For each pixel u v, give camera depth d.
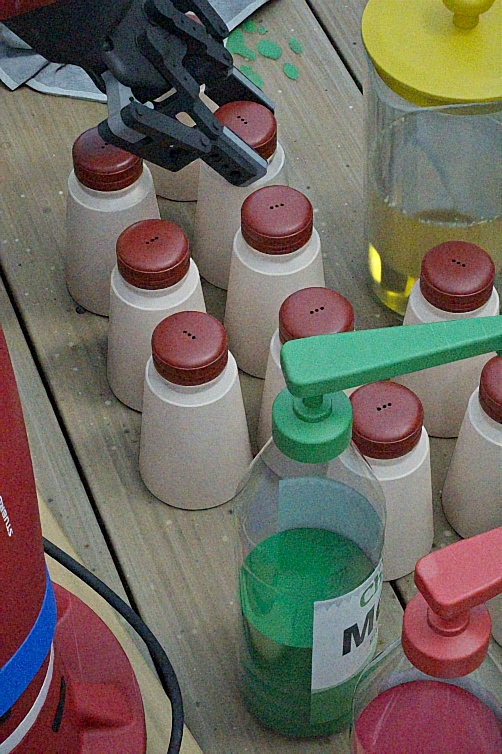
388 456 0.905
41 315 1.087
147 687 0.919
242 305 1.024
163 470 0.984
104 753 0.886
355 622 0.837
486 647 0.697
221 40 1.040
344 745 0.913
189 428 0.953
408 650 0.700
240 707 0.927
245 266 1.002
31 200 1.145
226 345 0.935
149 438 0.977
